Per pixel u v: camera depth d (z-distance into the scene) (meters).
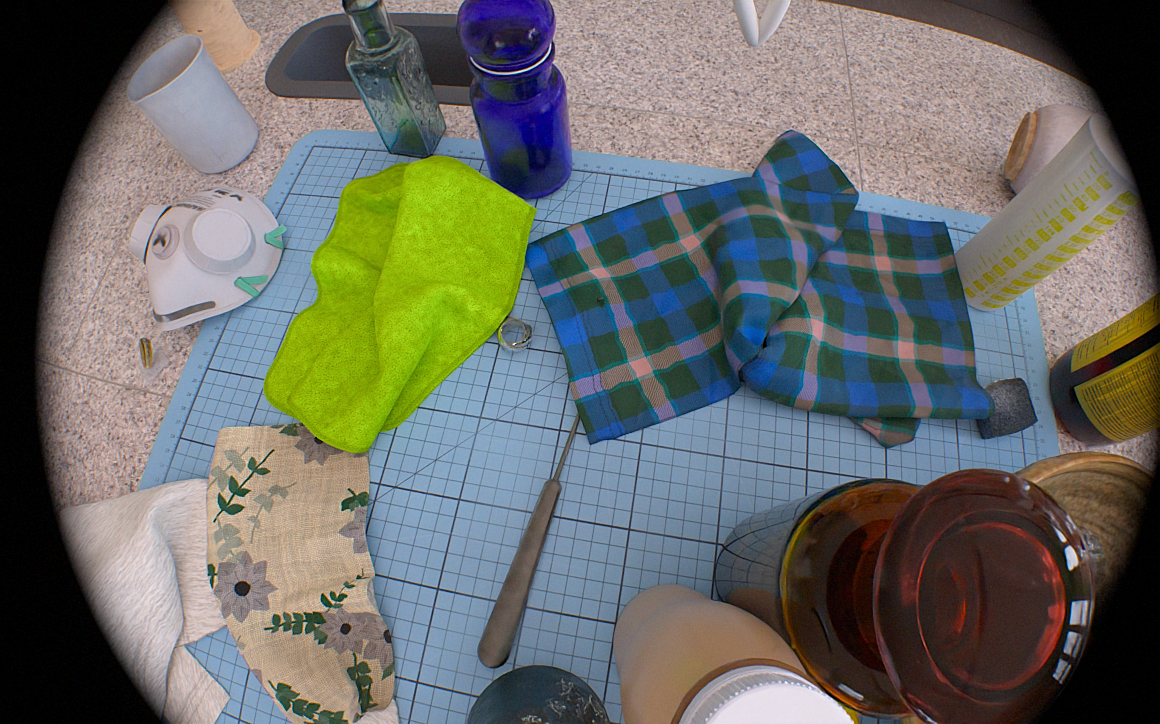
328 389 0.290
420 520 0.278
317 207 0.360
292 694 0.228
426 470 0.288
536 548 0.266
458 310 0.310
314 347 0.310
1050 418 0.296
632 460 0.290
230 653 0.249
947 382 0.288
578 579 0.266
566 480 0.286
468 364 0.312
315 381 0.288
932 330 0.307
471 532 0.275
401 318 0.284
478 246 0.330
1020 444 0.290
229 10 0.396
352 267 0.317
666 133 0.386
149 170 0.386
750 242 0.306
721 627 0.137
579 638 0.255
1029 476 0.214
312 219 0.356
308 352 0.310
